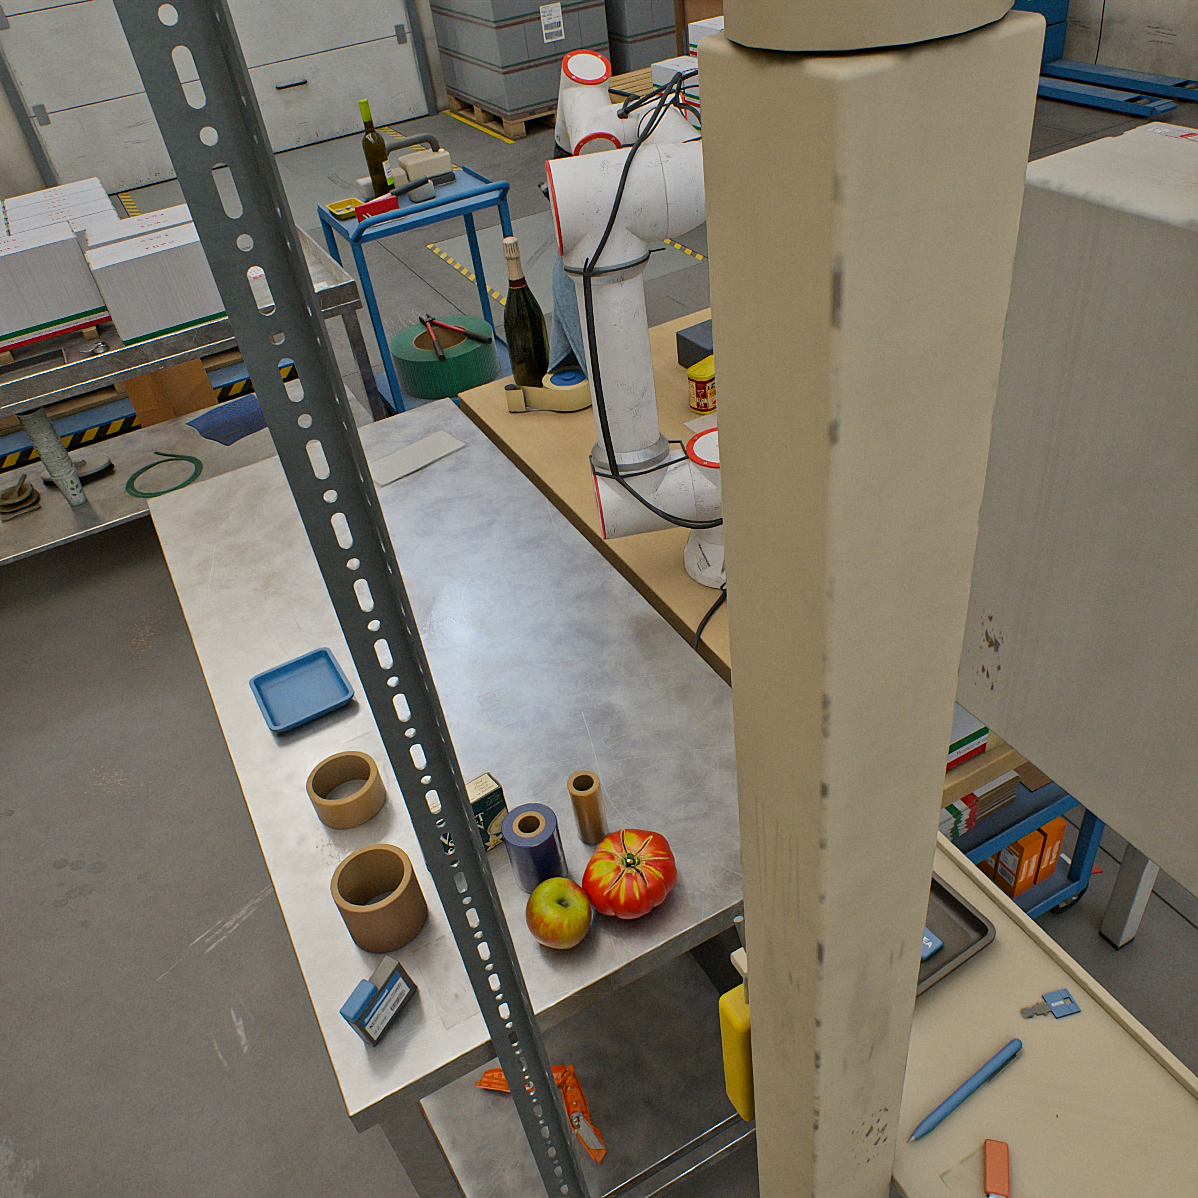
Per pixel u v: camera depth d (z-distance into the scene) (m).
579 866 1.226
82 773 2.682
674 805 1.280
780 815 0.541
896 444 0.381
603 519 1.507
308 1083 1.951
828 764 0.473
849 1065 0.669
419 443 2.076
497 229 5.615
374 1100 1.034
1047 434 0.732
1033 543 0.787
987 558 0.842
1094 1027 0.909
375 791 1.314
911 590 0.433
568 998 1.099
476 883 0.848
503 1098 1.701
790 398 0.379
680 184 1.278
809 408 0.370
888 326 0.349
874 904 0.567
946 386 0.378
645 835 1.173
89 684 2.966
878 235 0.327
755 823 0.579
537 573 1.690
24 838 2.528
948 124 0.317
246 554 1.839
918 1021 0.932
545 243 5.354
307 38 7.180
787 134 0.322
